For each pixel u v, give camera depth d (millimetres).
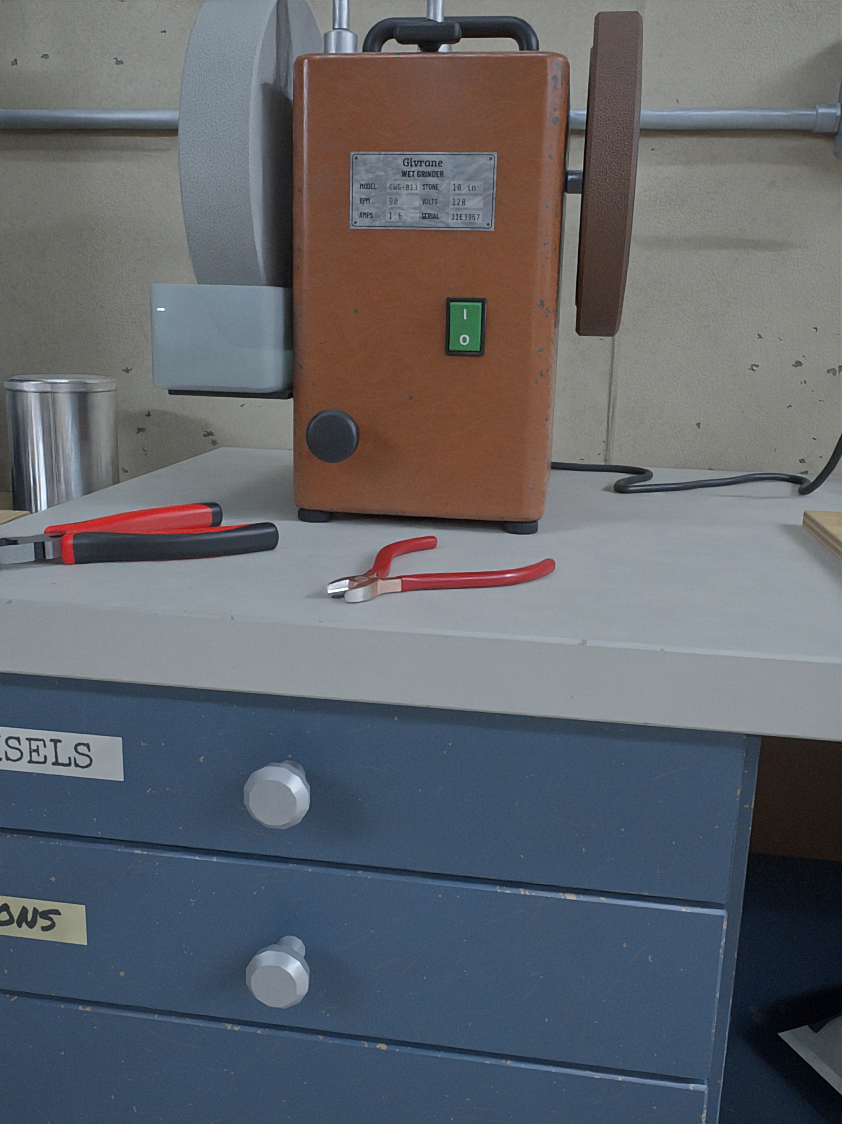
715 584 552
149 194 1027
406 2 951
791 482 926
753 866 1038
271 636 469
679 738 476
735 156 938
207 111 623
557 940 509
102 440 952
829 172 930
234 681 477
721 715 445
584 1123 531
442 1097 540
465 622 470
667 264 968
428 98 611
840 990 847
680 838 487
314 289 646
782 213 943
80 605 482
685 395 992
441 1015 529
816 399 975
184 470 897
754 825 1061
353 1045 541
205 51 628
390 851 512
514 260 624
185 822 527
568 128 694
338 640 465
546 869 502
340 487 673
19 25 1010
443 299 636
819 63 911
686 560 606
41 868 546
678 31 922
